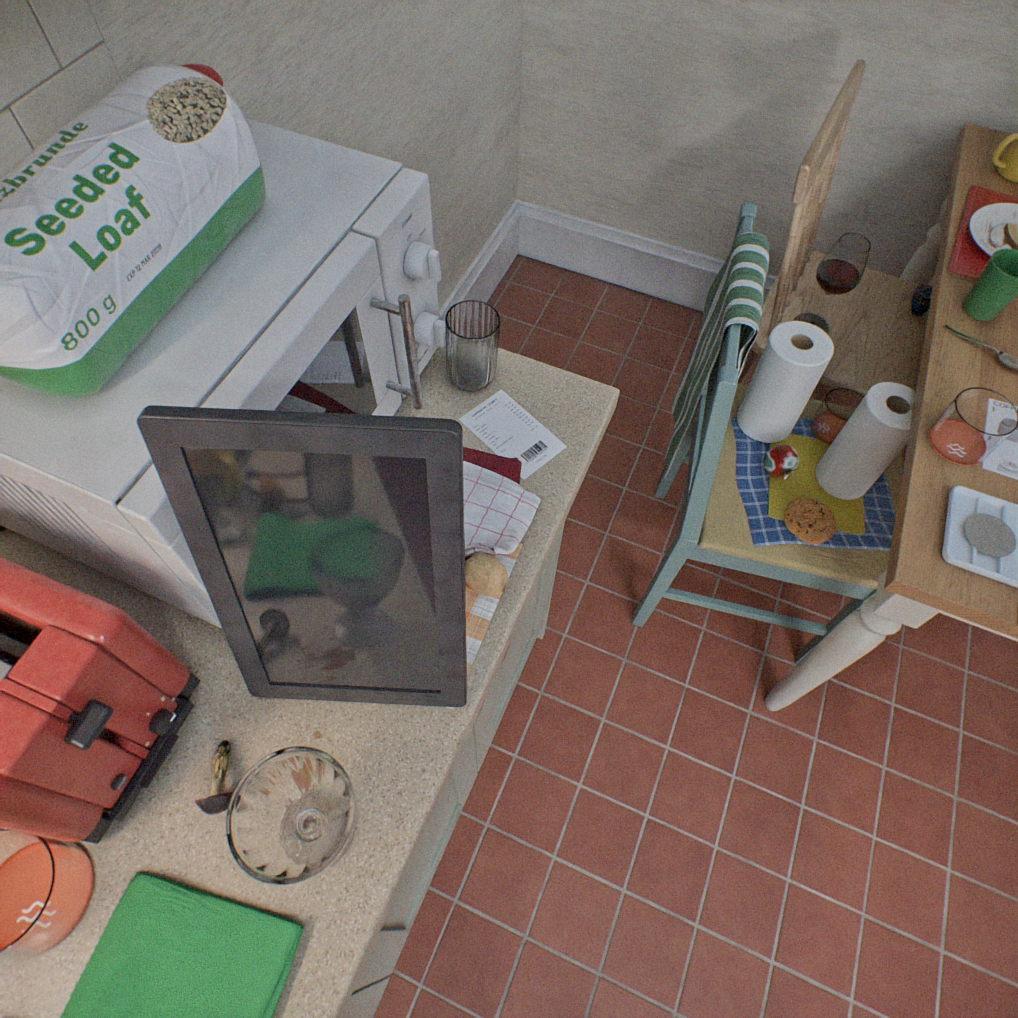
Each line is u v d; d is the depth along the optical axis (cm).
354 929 59.5
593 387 91.3
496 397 90.0
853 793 152.0
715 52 167.8
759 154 182.5
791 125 173.8
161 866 61.5
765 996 132.9
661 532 184.7
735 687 163.6
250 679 66.7
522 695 161.5
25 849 61.3
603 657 166.6
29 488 58.1
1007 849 147.0
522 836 146.1
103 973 55.3
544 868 143.1
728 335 102.2
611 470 194.4
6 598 54.5
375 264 68.4
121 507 50.8
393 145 142.9
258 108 103.6
